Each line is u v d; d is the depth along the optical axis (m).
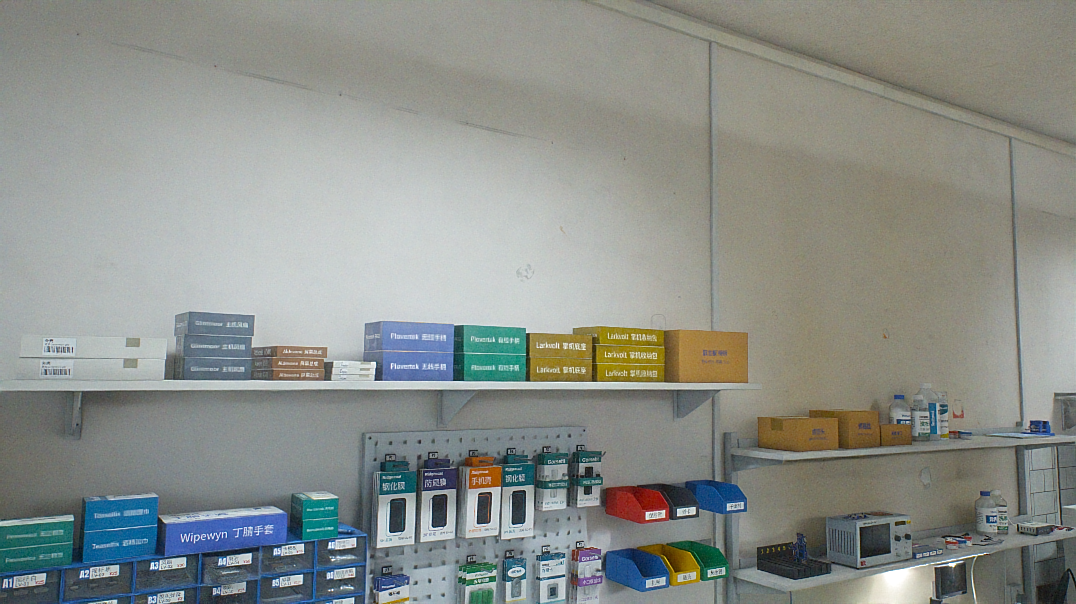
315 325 1.894
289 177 1.885
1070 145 4.043
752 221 2.747
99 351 1.481
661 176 2.531
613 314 2.388
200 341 1.579
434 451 2.014
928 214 3.329
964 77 3.176
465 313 2.115
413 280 2.040
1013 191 3.693
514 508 2.080
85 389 1.422
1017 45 2.877
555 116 2.320
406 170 2.050
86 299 1.643
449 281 2.096
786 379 2.787
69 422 1.608
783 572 2.451
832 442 2.558
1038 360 3.732
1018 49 2.911
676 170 2.568
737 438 2.636
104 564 1.470
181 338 1.600
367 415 1.949
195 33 1.794
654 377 2.215
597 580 2.189
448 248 2.101
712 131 2.651
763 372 2.726
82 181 1.654
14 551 1.414
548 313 2.260
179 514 1.633
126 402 1.669
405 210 2.041
